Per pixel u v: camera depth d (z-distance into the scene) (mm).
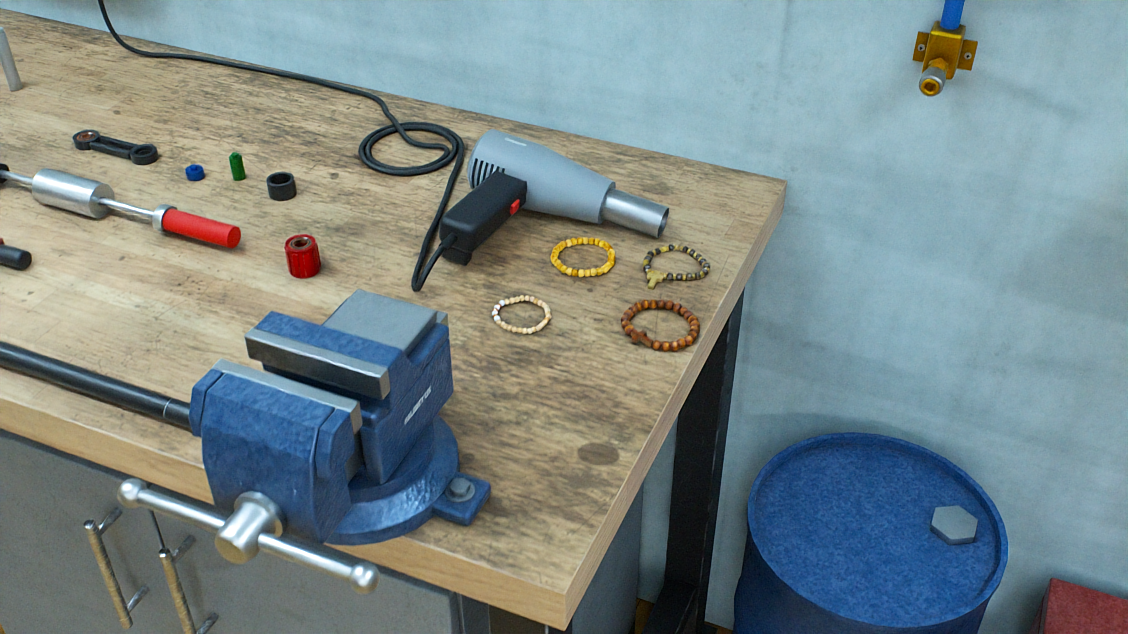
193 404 885
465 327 1214
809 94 1369
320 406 867
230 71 1660
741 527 1846
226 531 870
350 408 866
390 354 914
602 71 1462
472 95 1564
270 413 862
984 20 1240
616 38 1427
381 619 1150
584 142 1511
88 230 1348
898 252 1445
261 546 876
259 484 884
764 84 1384
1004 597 1710
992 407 1523
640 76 1445
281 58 1660
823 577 1395
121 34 1752
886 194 1405
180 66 1671
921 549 1430
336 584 1146
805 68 1352
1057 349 1435
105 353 1178
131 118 1552
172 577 1183
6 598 1488
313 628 1215
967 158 1337
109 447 1100
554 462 1063
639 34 1412
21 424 1141
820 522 1463
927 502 1490
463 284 1272
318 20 1594
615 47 1435
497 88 1541
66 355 1175
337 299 1249
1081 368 1437
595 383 1147
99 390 1111
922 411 1572
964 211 1377
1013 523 1622
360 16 1562
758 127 1421
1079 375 1444
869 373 1571
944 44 1235
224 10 1650
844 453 1558
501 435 1090
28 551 1381
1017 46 1242
